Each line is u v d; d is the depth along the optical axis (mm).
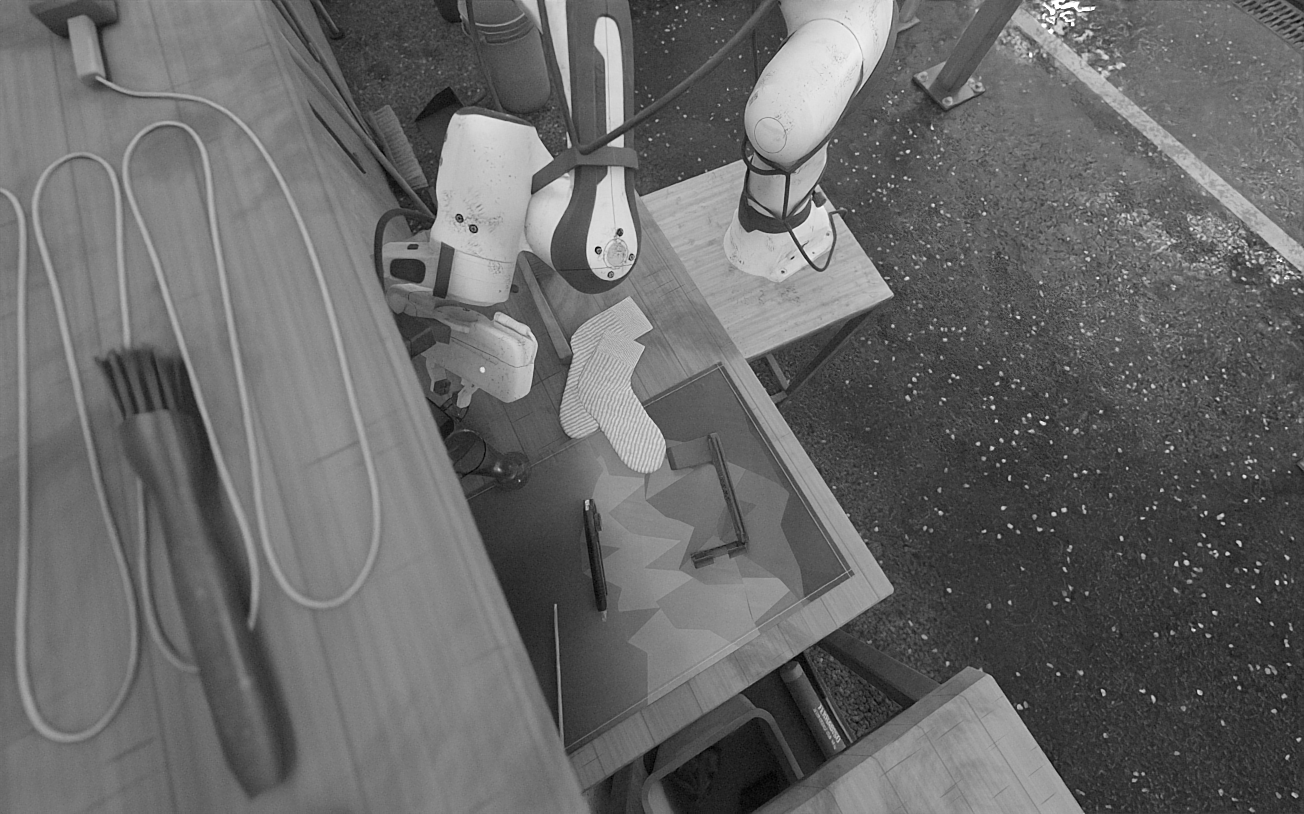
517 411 612
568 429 598
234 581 178
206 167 248
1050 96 1938
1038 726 1233
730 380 619
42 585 184
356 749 165
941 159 1840
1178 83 1952
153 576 184
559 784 163
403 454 199
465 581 182
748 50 2046
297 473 197
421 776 162
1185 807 1174
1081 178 1802
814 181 641
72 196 245
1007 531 1390
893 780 479
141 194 245
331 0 2187
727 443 592
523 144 395
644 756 1039
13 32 287
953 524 1399
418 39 2096
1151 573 1348
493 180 391
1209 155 1829
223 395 209
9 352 217
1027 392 1528
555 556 551
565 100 342
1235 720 1231
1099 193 1778
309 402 207
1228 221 1730
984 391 1531
